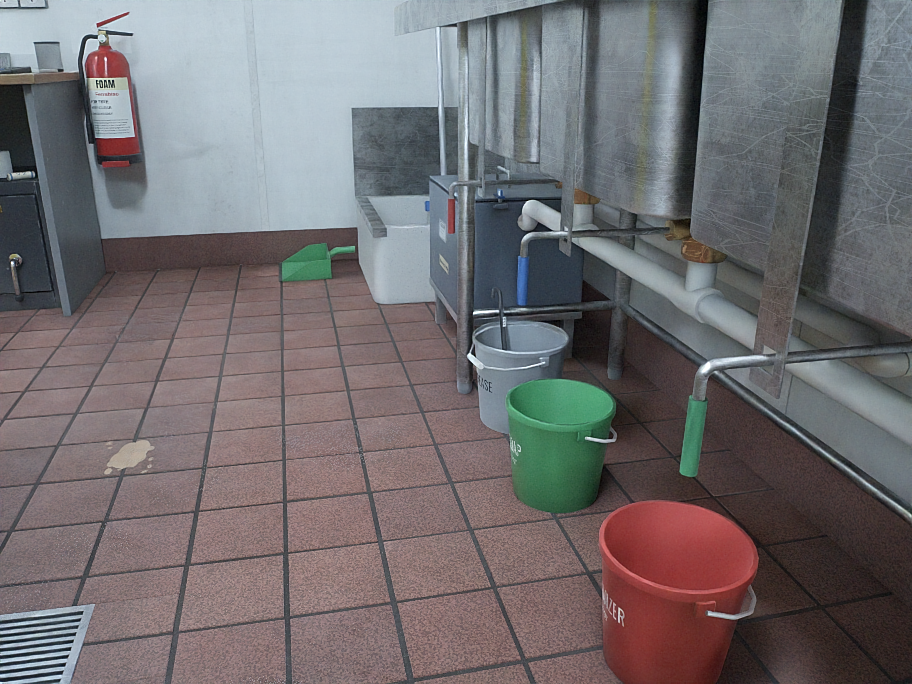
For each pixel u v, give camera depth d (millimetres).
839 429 1244
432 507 1362
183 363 1994
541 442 1289
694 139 784
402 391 1838
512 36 1200
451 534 1284
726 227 655
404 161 2943
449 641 1044
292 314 2385
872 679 975
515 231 1870
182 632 1057
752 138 605
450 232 1437
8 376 1900
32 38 2526
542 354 1544
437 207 2087
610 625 966
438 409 1746
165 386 1853
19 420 1667
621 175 854
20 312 2386
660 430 1653
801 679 978
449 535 1281
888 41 455
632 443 1596
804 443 1184
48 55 2555
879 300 486
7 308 2390
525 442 1312
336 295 2580
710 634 898
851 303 512
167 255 2881
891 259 472
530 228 1828
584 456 1300
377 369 1967
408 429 1649
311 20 2712
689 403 585
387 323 2318
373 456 1535
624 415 1722
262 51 2711
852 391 764
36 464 1486
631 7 788
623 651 952
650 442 1601
